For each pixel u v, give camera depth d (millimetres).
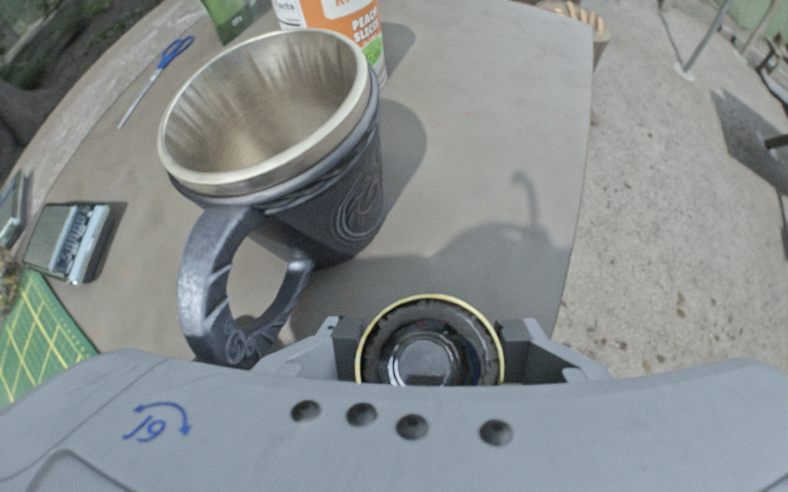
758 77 1636
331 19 162
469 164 204
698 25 1939
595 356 986
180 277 80
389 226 190
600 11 1891
